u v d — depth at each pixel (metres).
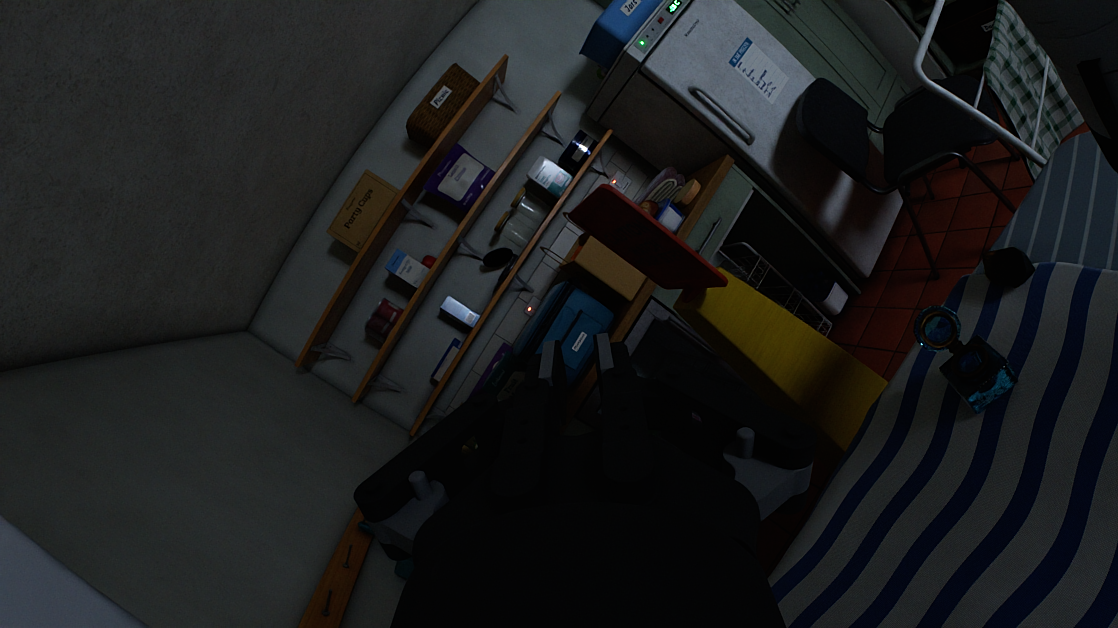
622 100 1.654
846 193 1.646
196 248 1.073
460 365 1.988
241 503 0.827
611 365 0.161
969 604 0.288
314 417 1.457
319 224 1.749
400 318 1.677
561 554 0.056
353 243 1.611
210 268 1.203
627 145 2.029
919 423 0.433
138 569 0.502
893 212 1.726
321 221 1.749
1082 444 0.262
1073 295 0.317
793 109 1.536
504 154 1.901
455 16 1.675
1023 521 0.283
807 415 0.800
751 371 0.820
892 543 0.388
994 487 0.322
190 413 0.959
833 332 1.830
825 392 0.800
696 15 1.391
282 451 1.127
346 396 1.846
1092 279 0.301
